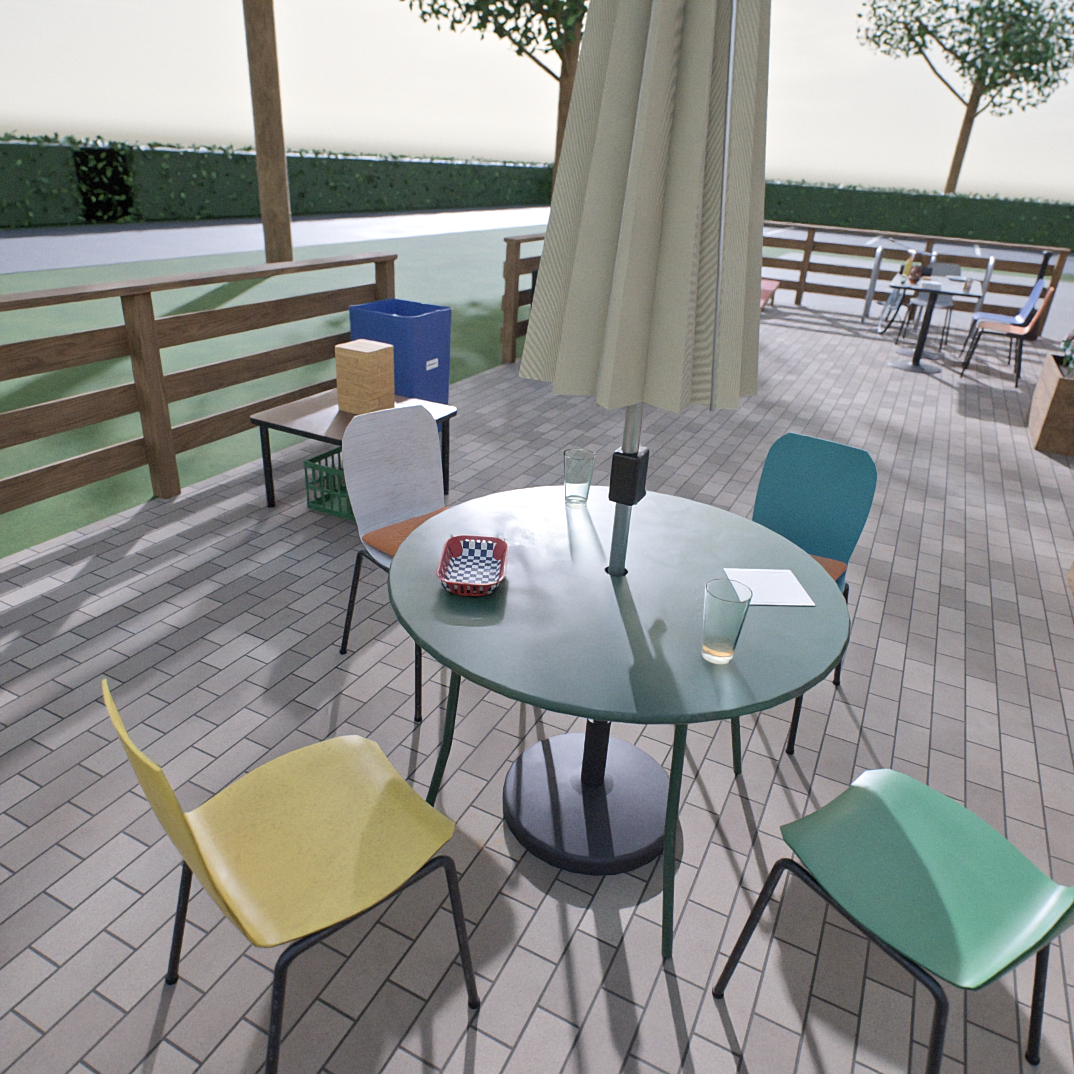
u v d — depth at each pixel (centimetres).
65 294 305.5
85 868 186.3
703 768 230.4
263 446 360.7
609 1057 154.5
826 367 721.1
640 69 131.2
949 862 147.5
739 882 194.4
